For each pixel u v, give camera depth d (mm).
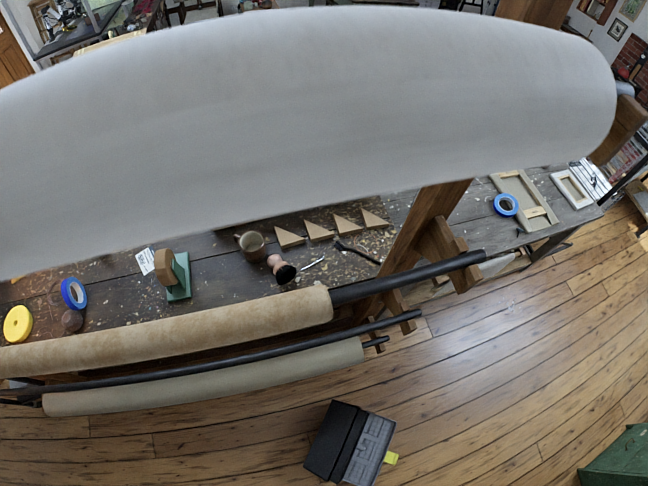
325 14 110
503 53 116
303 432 1455
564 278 1919
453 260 485
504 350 1665
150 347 405
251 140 108
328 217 1098
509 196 1214
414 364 1645
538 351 1646
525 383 1546
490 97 120
